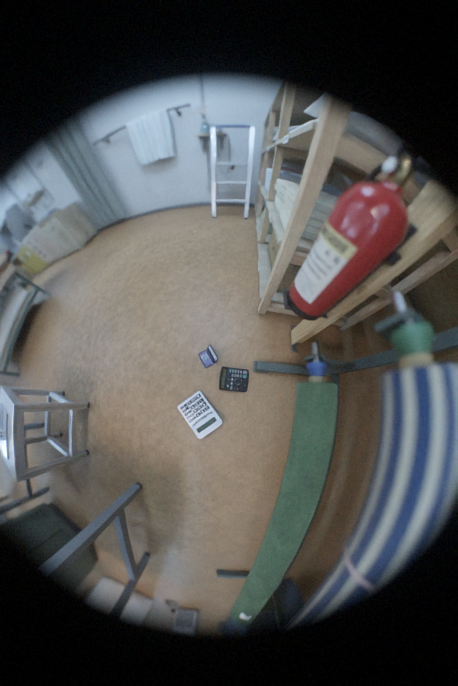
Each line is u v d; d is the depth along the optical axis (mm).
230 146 518
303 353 677
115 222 1416
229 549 341
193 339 719
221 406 620
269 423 587
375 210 63
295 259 360
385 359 242
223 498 475
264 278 706
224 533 391
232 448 559
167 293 820
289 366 617
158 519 417
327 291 244
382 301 363
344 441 518
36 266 1265
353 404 575
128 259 996
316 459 235
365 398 575
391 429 80
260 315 747
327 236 160
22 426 188
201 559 305
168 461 541
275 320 736
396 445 65
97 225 1360
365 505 65
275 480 494
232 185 1020
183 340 719
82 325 802
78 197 714
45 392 479
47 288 1137
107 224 1411
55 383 665
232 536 381
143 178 821
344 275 185
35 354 765
